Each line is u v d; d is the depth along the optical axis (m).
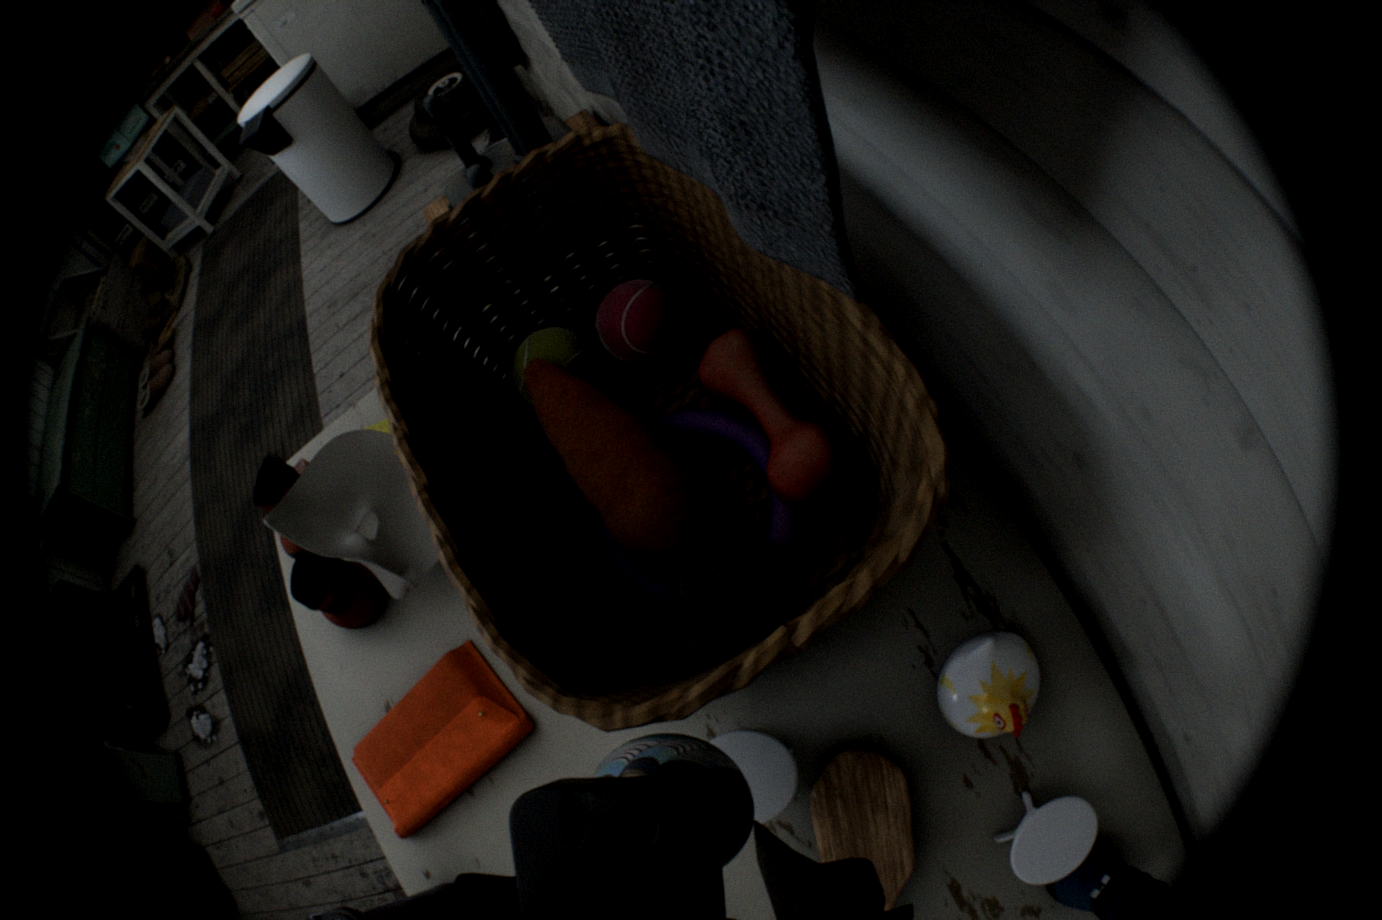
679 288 0.516
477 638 0.458
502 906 0.166
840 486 0.380
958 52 0.194
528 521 0.438
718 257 0.429
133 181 2.014
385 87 1.826
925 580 0.400
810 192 0.162
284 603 1.273
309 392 1.485
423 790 0.404
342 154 1.499
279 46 1.384
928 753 0.358
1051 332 0.267
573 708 0.256
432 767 0.410
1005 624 0.375
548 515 0.471
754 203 0.185
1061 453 0.317
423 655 0.463
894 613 0.398
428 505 0.308
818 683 0.394
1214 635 0.210
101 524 1.444
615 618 0.431
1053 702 0.345
